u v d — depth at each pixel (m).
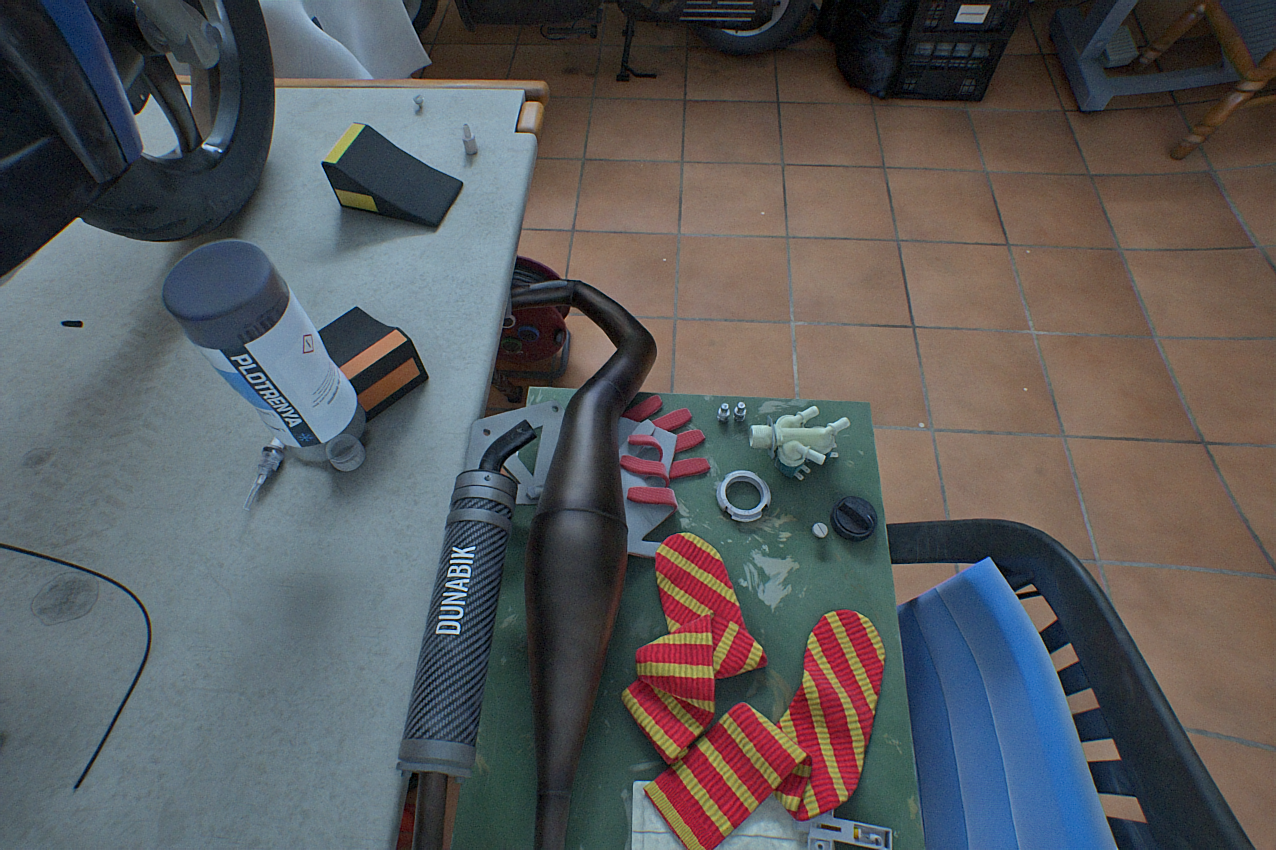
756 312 1.830
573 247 1.970
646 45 2.471
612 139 2.207
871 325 1.800
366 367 0.732
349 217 0.961
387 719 0.625
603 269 1.924
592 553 0.659
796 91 2.311
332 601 0.682
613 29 2.528
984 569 0.695
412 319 0.864
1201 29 2.378
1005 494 1.544
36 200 0.489
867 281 1.875
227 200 0.896
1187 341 1.746
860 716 0.660
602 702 0.684
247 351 0.536
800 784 0.623
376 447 0.771
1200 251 1.898
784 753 0.628
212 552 0.711
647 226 2.005
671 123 2.240
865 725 0.658
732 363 1.748
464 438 0.774
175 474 0.760
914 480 1.568
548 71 2.403
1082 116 2.210
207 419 0.796
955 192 2.044
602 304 0.957
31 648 0.668
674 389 1.712
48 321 0.878
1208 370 1.699
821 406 0.853
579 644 0.627
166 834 0.585
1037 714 0.630
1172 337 1.756
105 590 0.693
